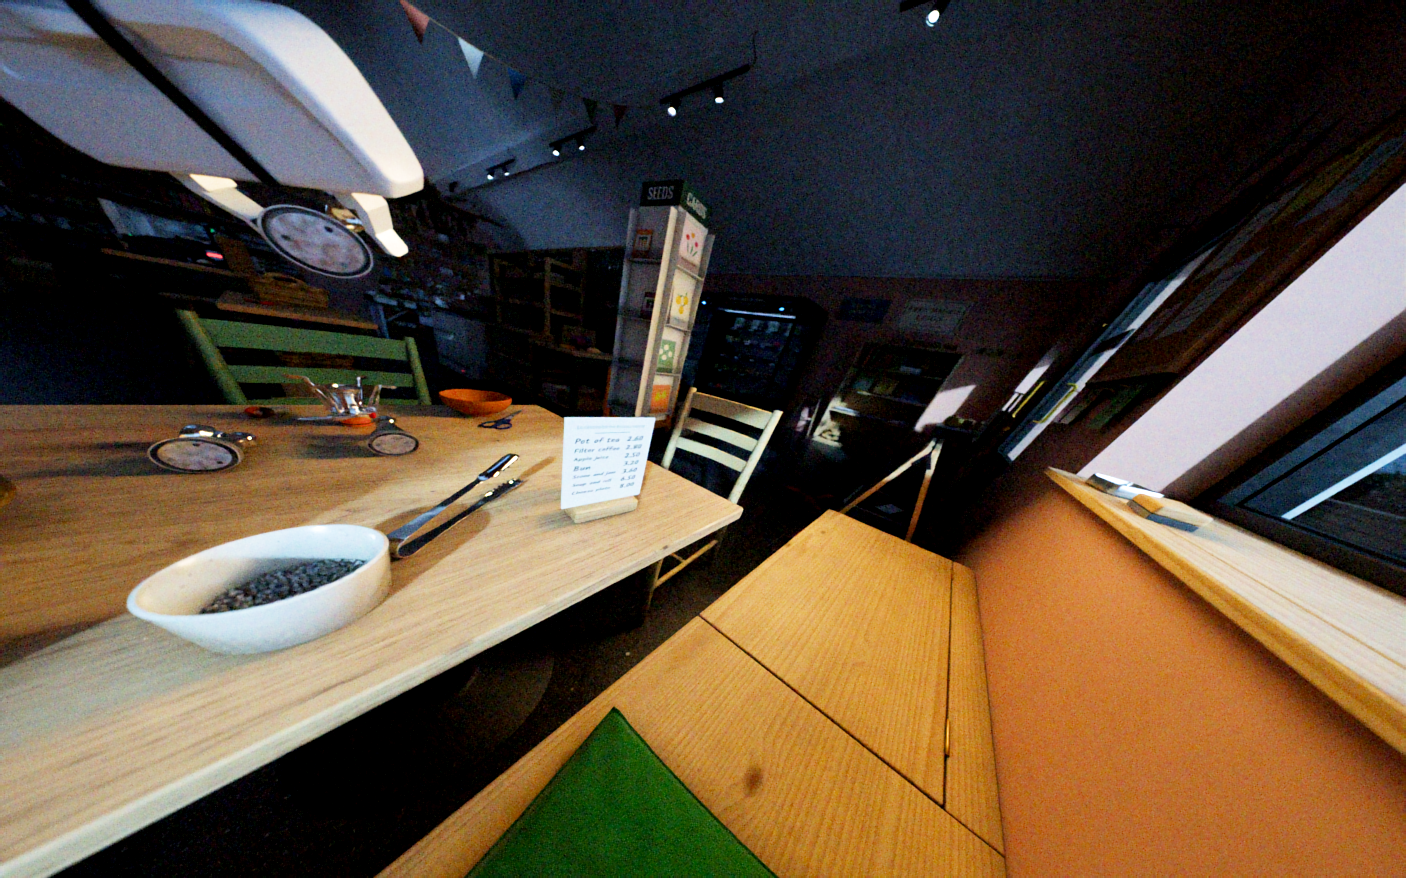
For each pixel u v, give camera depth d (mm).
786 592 651
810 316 3592
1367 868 170
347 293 6165
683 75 2535
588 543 325
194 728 145
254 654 177
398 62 3835
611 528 358
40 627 170
